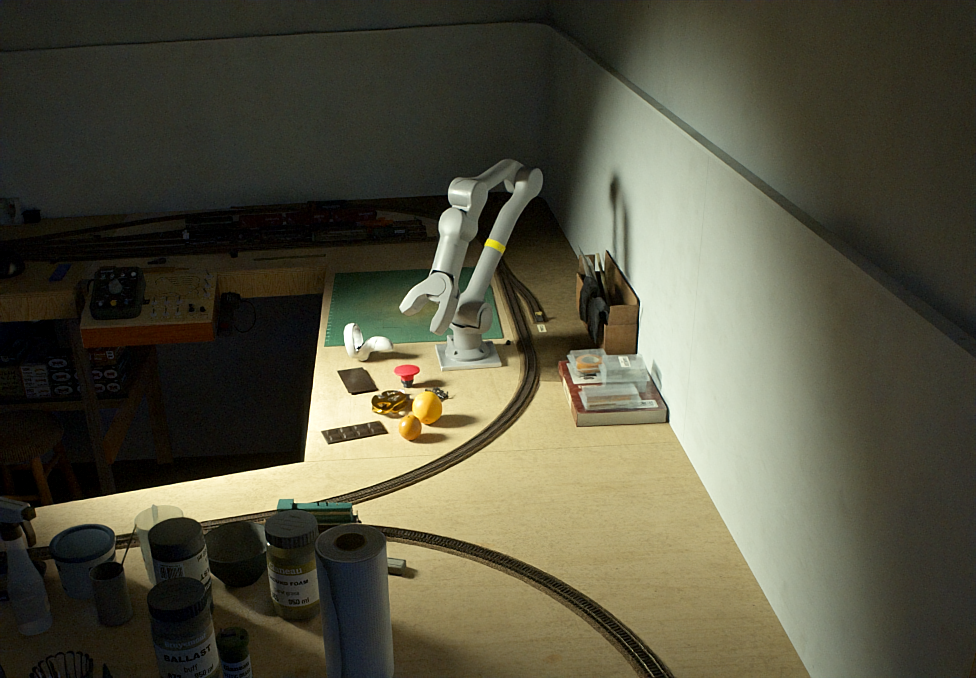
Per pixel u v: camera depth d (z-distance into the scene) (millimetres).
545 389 2387
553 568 1769
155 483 4276
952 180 1097
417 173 3864
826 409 1396
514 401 2327
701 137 1930
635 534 1847
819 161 1430
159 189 3878
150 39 3655
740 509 1774
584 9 2992
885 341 1218
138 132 3781
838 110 1363
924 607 1160
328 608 1459
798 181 1507
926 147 1146
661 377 2255
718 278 1827
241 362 4231
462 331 2505
